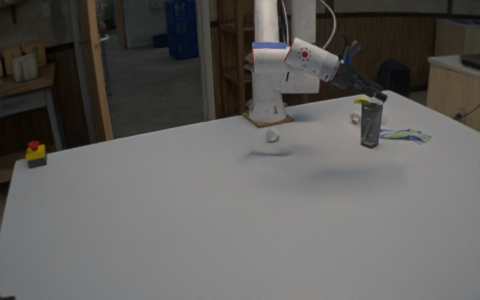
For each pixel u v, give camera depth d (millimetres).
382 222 968
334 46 3672
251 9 3203
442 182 1119
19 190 1182
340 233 942
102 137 2469
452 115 2310
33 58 2267
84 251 911
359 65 3874
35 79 2299
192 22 5933
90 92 2819
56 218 1038
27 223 1015
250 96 3520
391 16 3793
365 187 1123
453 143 1359
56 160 1371
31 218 1038
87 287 800
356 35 3721
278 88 1520
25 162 1368
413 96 4185
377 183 1139
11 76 2482
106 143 1483
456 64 2239
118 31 7814
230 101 3463
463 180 1120
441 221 947
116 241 947
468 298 700
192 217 1033
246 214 1036
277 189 1140
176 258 888
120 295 781
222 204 1083
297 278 814
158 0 7135
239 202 1088
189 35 6310
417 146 1349
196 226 997
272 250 902
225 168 1266
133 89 4781
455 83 2227
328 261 855
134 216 1044
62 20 2660
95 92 2297
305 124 1563
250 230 974
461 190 1071
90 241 947
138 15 7105
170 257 892
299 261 862
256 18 1258
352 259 854
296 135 1471
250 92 3505
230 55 3296
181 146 1427
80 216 1047
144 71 5576
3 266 847
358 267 829
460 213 969
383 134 1425
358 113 1534
